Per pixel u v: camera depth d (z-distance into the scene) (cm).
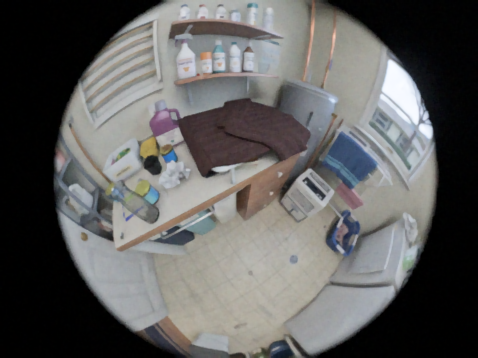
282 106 82.8
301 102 65.4
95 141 24.6
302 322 33.1
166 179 40.2
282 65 68.8
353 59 29.9
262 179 63.3
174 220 34.8
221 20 15.0
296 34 40.8
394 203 45.5
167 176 44.0
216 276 82.8
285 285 77.1
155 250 49.6
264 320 49.7
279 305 61.8
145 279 49.7
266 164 53.4
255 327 43.2
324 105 59.1
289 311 54.9
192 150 41.7
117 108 27.3
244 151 39.7
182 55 26.4
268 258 97.2
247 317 53.1
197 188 43.6
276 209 132.2
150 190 33.7
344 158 68.8
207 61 33.5
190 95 55.4
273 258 97.0
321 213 128.2
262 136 43.4
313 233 112.3
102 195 43.4
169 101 50.0
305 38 45.3
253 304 64.3
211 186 44.6
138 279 41.6
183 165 47.1
